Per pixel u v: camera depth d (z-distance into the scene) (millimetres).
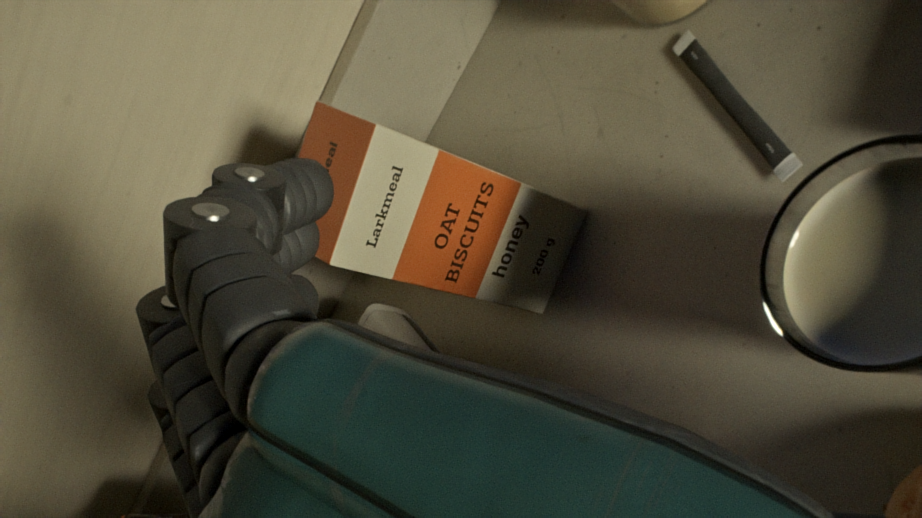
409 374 82
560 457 72
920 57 358
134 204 527
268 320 95
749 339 411
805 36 395
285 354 86
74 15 432
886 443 364
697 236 433
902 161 261
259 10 480
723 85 418
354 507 83
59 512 693
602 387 474
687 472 70
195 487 132
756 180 411
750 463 73
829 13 387
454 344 564
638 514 68
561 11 504
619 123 471
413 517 78
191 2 458
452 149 571
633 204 462
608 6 479
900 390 360
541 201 455
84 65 452
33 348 565
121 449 678
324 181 146
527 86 522
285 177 139
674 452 71
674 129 445
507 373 82
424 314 587
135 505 728
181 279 110
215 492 103
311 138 400
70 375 597
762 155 404
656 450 71
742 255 415
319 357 85
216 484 103
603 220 477
